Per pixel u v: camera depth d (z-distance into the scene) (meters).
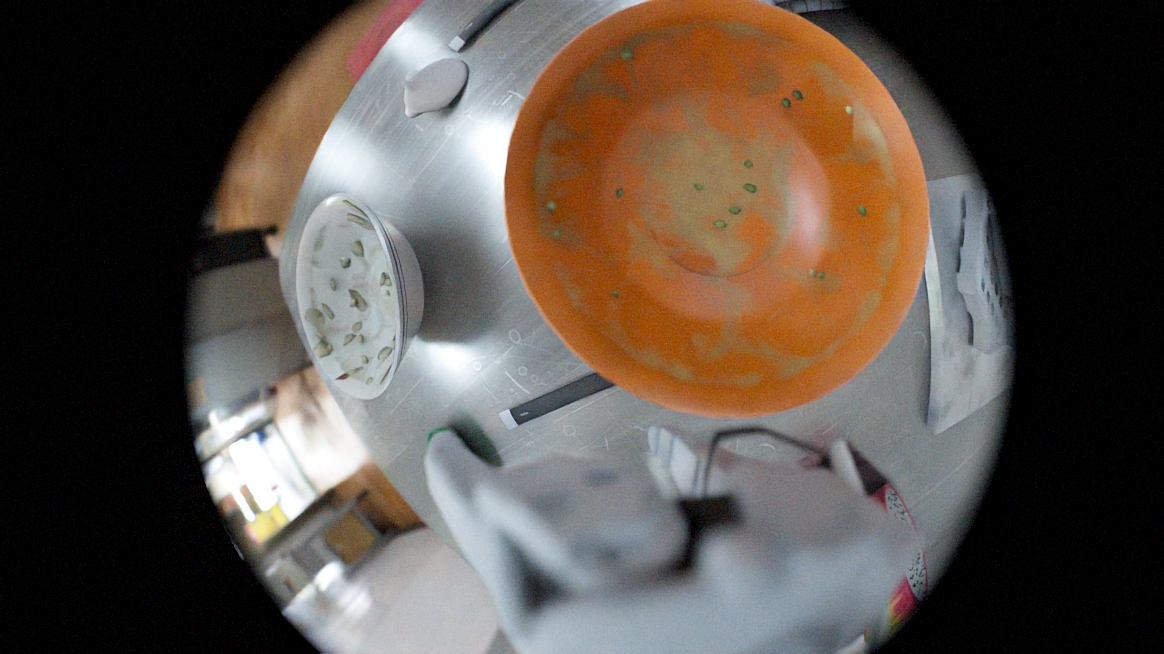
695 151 0.120
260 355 0.938
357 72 0.424
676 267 0.137
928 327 0.114
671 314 0.132
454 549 0.273
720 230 0.128
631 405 0.171
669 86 0.101
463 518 0.053
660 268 0.136
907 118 0.086
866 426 0.139
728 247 0.129
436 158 0.158
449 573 0.502
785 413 0.150
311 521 1.899
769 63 0.077
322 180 0.187
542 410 0.178
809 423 0.148
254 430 1.903
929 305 0.109
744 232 0.126
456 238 0.169
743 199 0.121
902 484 0.139
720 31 0.071
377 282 0.184
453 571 0.503
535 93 0.083
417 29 0.132
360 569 1.372
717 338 0.122
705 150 0.119
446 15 0.125
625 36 0.076
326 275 0.167
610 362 0.106
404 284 0.136
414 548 1.235
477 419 0.202
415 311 0.154
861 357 0.082
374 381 0.162
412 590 0.496
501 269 0.167
